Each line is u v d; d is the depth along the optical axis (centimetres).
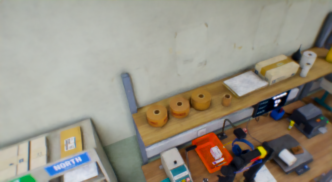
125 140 166.0
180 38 128.9
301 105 228.5
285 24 159.9
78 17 99.2
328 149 190.0
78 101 126.8
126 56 121.3
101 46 111.9
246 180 167.7
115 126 152.0
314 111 208.7
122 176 195.0
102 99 132.9
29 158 112.3
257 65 161.9
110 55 117.0
